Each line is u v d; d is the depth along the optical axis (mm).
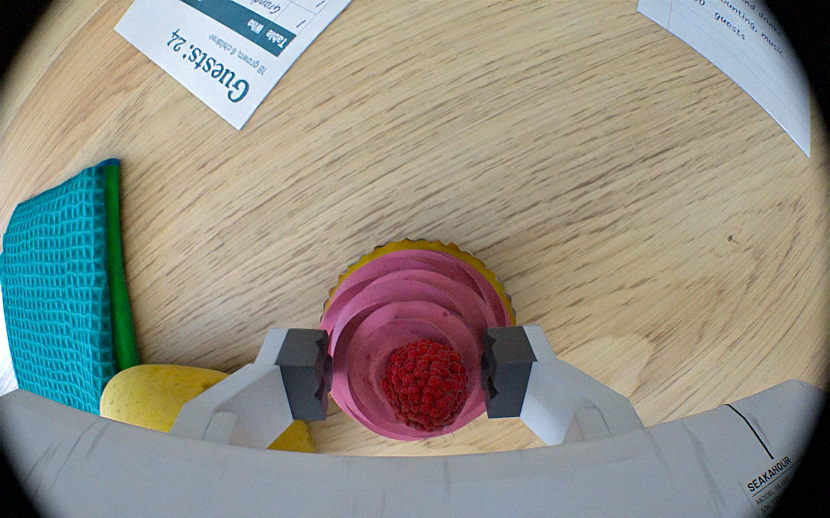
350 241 159
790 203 138
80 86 174
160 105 167
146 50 167
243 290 164
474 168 155
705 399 146
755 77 137
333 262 160
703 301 146
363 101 158
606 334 151
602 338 151
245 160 163
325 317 120
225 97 162
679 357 148
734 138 142
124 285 166
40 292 157
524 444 155
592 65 149
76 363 154
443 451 158
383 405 92
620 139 149
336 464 51
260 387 80
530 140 152
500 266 154
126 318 162
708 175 145
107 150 171
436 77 155
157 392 115
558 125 151
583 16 148
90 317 147
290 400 89
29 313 159
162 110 167
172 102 166
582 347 152
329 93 159
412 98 156
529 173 153
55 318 156
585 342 152
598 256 151
